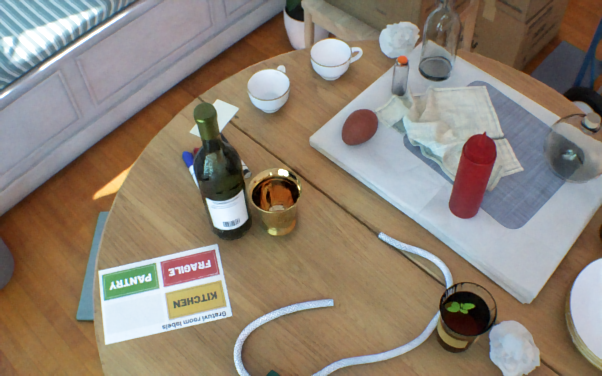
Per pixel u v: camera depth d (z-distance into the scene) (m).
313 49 1.260
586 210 1.058
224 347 0.962
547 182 1.092
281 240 1.069
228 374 0.937
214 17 2.299
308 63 1.310
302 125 1.213
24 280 1.881
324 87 1.269
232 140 1.197
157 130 2.213
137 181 1.148
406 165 1.124
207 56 2.380
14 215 2.023
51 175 2.105
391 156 1.136
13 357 1.735
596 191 1.080
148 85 2.224
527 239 1.029
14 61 1.744
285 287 1.018
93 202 2.044
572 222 1.045
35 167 2.025
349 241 1.064
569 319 0.930
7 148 1.900
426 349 0.950
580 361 0.925
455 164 1.116
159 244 1.071
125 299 1.012
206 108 0.844
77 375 1.704
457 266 1.030
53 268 1.904
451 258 1.039
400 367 0.935
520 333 0.904
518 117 1.181
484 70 1.287
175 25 2.168
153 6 2.032
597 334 0.917
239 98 1.258
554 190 1.082
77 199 2.052
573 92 2.047
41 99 1.897
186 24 2.208
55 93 1.928
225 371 0.940
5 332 1.781
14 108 1.832
